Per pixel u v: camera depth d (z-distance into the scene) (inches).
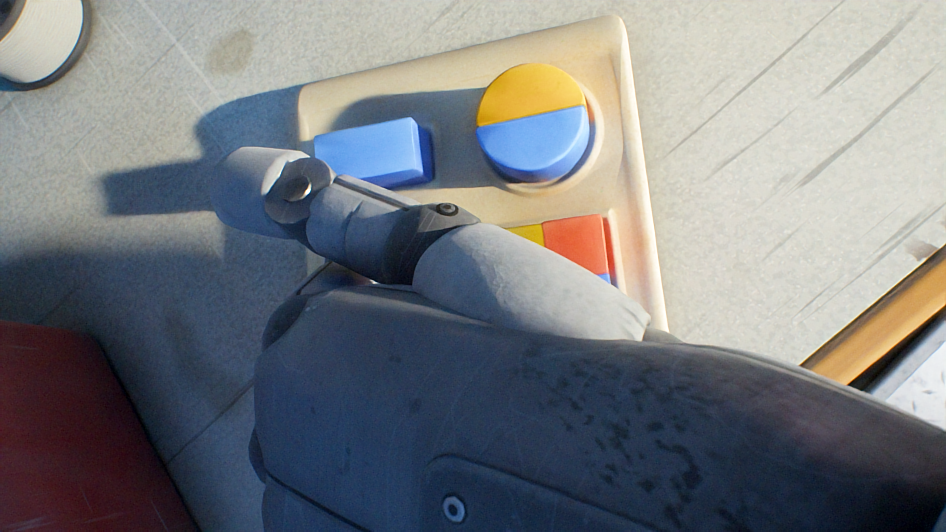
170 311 13.52
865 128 10.28
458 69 11.67
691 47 11.31
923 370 34.14
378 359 2.90
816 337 9.97
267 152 4.47
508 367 2.64
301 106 12.46
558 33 11.33
